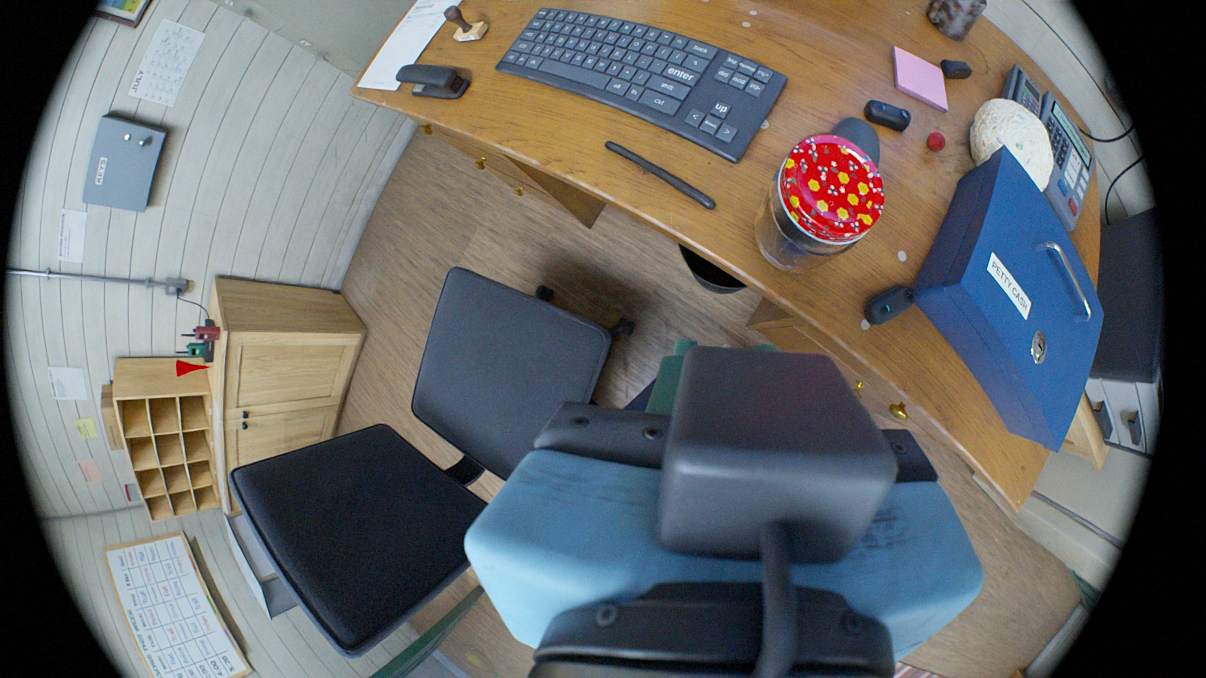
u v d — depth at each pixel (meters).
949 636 0.475
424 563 0.421
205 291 0.931
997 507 0.531
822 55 0.258
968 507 0.606
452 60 0.447
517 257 1.258
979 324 0.153
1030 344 0.117
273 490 0.385
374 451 0.614
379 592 0.336
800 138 0.275
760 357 0.058
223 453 0.929
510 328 0.726
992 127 0.129
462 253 1.353
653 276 1.082
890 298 0.228
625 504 0.053
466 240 1.349
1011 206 0.123
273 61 0.699
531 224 1.242
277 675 0.613
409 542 0.449
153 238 0.585
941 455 0.694
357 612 0.287
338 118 1.129
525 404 0.703
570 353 0.674
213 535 1.001
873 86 0.237
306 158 1.112
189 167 0.625
